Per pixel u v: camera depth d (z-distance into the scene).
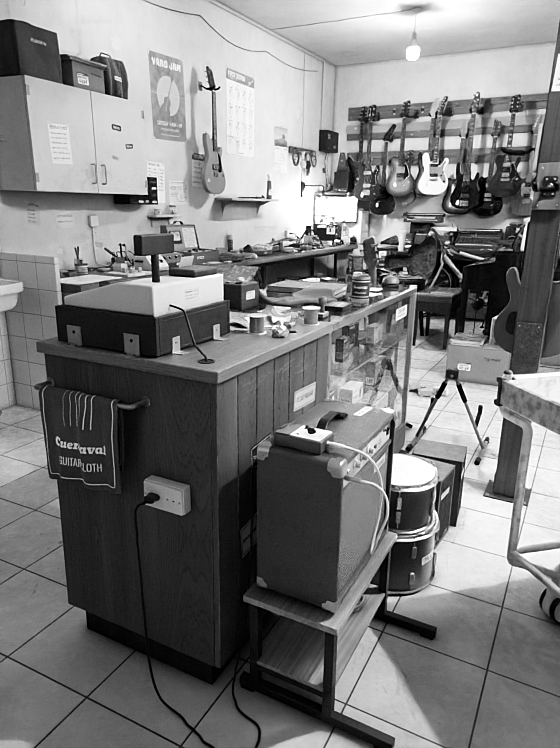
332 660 1.431
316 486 1.350
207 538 1.456
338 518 1.345
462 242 6.649
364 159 7.278
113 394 1.487
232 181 5.570
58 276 3.331
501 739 1.468
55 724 1.489
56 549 2.215
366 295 2.290
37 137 3.271
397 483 1.896
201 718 1.508
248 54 5.510
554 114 2.216
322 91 6.954
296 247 6.398
